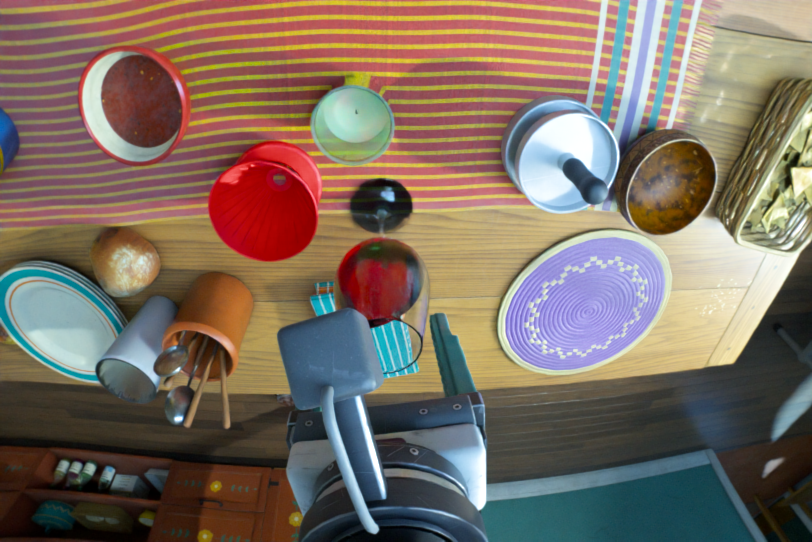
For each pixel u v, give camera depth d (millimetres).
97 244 478
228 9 369
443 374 236
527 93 446
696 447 2566
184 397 476
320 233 537
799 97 402
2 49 358
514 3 386
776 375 2152
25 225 485
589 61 424
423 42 408
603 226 556
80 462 2033
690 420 2318
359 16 388
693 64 425
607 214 545
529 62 425
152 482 2106
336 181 494
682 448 2540
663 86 440
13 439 2074
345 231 538
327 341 113
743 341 736
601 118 464
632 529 2210
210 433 2042
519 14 393
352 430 122
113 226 504
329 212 518
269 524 1822
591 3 385
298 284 581
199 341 557
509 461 2349
